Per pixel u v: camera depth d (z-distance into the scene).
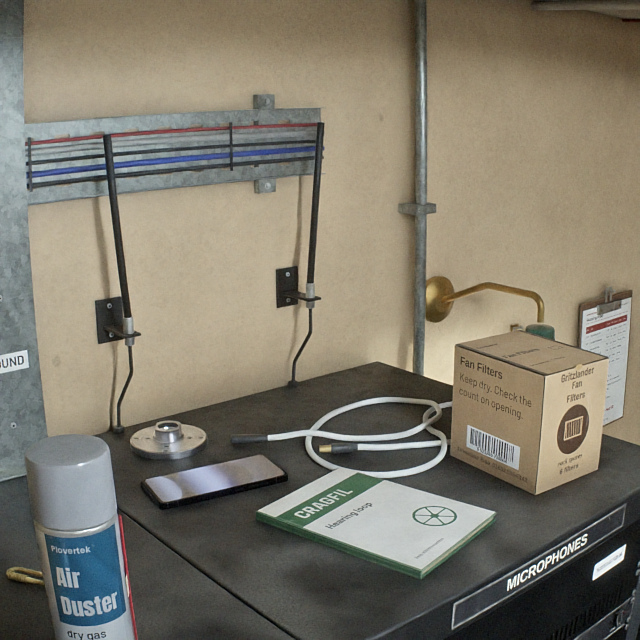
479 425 1.045
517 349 1.038
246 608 0.766
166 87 1.155
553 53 1.670
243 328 1.319
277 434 1.146
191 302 1.252
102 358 1.177
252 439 1.136
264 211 1.302
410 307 1.539
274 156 1.277
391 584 0.805
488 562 0.838
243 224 1.282
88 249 1.132
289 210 1.331
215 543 0.885
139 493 0.998
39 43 1.023
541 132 1.687
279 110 1.266
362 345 1.483
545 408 0.955
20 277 1.008
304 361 1.409
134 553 0.860
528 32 1.609
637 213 1.981
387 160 1.438
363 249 1.442
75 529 0.598
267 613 0.759
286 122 1.294
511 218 1.673
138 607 0.762
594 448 1.026
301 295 1.325
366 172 1.414
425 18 1.377
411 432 1.159
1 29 0.923
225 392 1.321
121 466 1.071
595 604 1.010
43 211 1.079
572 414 0.985
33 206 1.069
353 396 1.320
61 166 1.069
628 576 1.047
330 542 0.875
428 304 1.546
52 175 1.056
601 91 1.801
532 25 1.614
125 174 1.123
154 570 0.829
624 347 2.016
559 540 0.883
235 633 0.726
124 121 1.112
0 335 1.005
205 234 1.244
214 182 1.220
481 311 1.667
